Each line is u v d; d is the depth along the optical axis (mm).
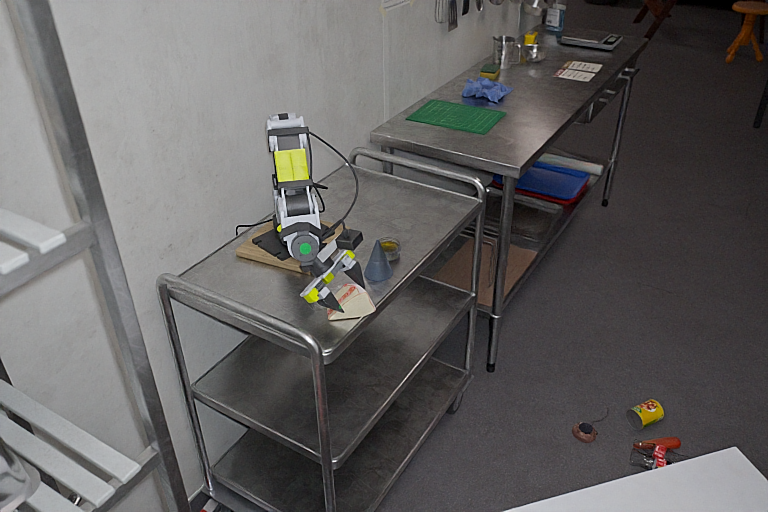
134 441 1730
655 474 1125
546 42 3132
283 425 1676
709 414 2384
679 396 2458
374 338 1949
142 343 912
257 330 1477
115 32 1341
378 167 2420
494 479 2165
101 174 1409
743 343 2696
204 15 1525
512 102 2496
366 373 1828
